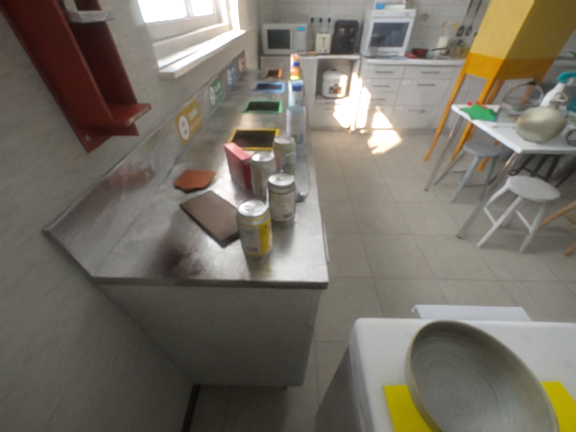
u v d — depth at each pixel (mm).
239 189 691
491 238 1790
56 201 410
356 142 3020
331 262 1617
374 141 3044
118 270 481
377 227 1873
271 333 642
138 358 644
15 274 351
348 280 1513
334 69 2972
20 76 352
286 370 858
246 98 1353
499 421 292
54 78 387
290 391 1078
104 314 522
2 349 336
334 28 2659
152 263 494
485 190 2061
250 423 996
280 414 1018
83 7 400
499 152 1854
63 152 421
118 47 549
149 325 625
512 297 1430
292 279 467
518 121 1324
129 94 490
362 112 2943
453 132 1862
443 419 298
